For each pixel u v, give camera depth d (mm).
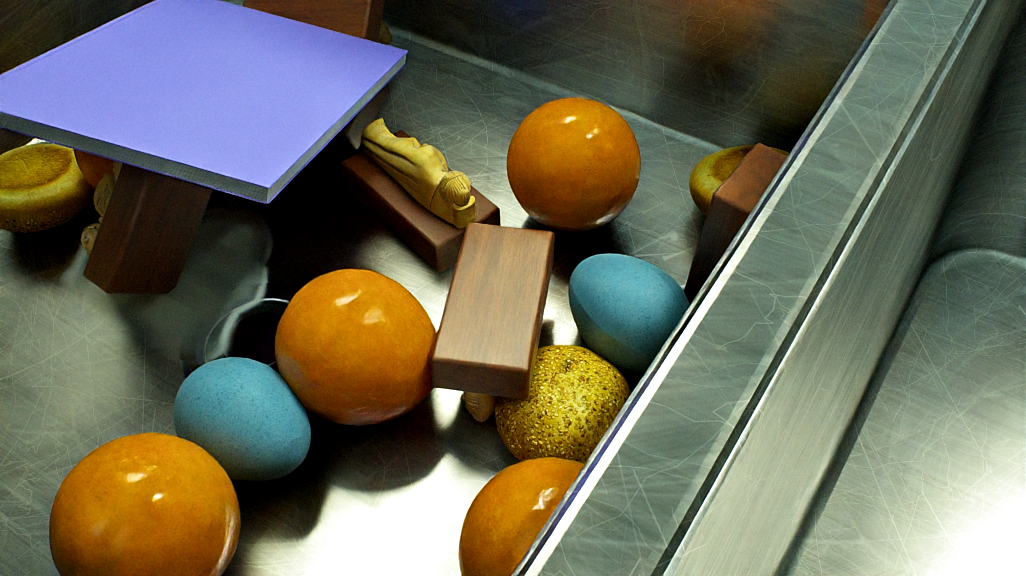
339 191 647
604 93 690
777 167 502
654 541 187
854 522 484
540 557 186
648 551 186
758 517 286
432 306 580
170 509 410
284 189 649
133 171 539
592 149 552
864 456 508
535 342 494
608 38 658
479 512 412
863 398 526
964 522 482
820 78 589
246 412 467
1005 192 564
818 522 484
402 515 492
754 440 216
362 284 489
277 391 480
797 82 600
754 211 248
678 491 194
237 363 487
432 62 736
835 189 249
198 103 539
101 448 430
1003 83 502
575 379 501
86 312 584
